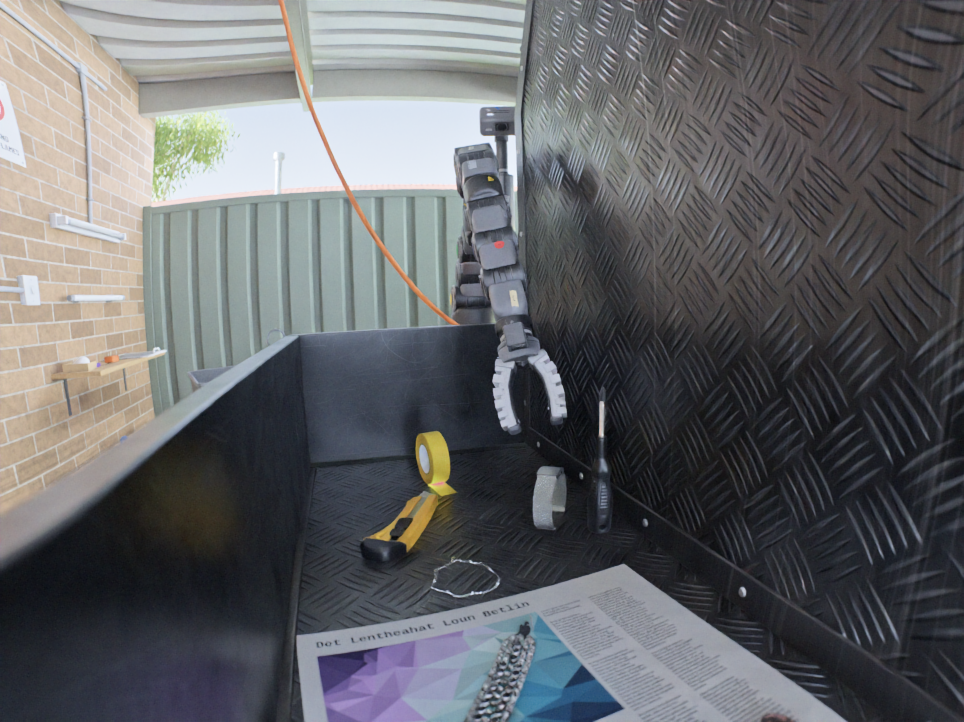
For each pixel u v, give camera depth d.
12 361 1.382
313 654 0.314
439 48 2.558
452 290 1.059
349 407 0.750
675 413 0.442
